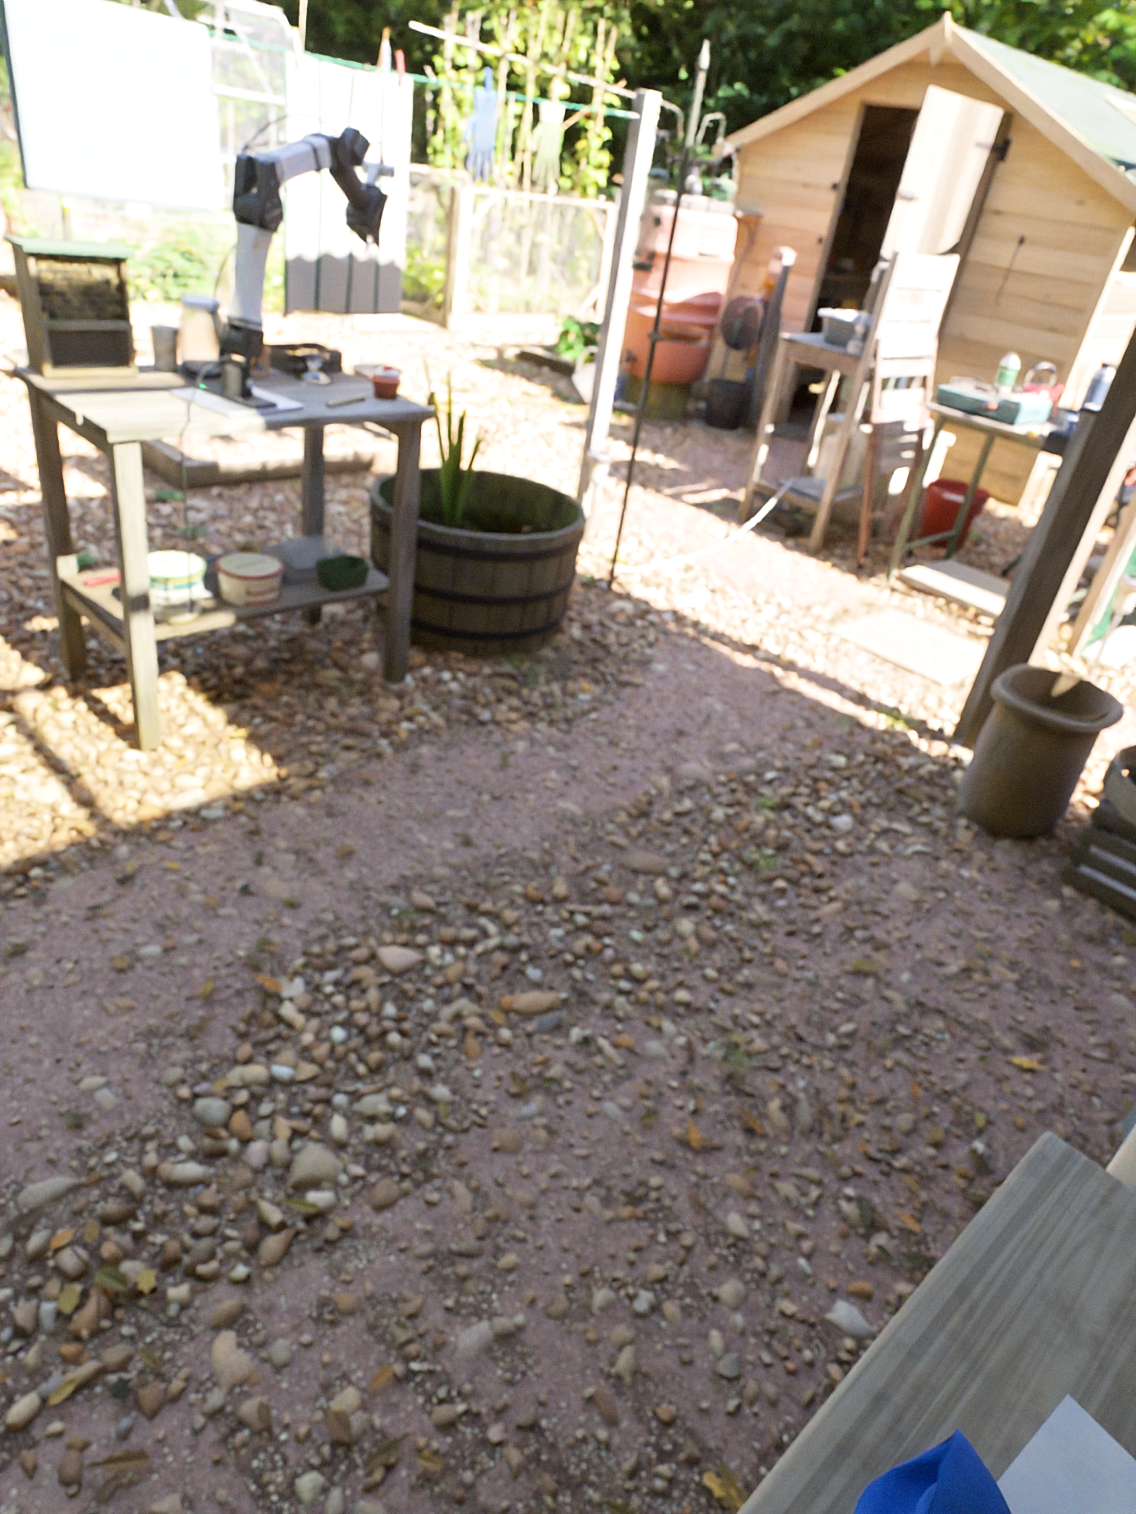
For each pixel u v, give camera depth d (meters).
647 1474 1.189
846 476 4.337
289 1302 1.302
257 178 2.009
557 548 2.878
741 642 3.392
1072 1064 1.866
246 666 2.773
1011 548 4.806
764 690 3.060
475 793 2.365
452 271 7.579
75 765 2.266
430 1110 1.591
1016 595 2.705
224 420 2.065
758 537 4.377
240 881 1.976
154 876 1.961
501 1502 1.144
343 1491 1.133
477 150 2.928
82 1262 1.305
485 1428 1.205
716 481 5.063
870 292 4.827
